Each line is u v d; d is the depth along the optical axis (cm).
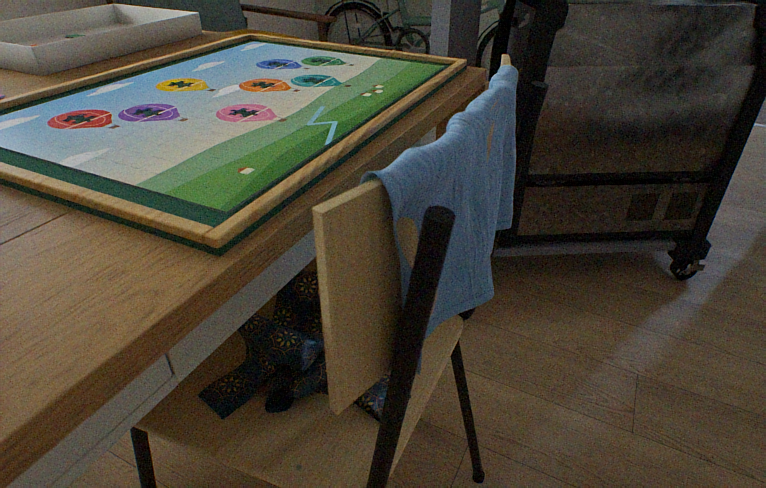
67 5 202.4
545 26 111.5
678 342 129.6
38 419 22.9
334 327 30.7
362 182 30.1
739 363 123.7
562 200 135.7
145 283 30.9
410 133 54.9
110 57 78.0
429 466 99.2
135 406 35.1
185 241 34.2
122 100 58.3
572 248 143.3
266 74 68.7
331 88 63.6
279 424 56.2
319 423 56.4
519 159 56.3
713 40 116.5
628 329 133.4
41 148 46.2
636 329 133.5
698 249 145.4
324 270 28.2
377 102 59.1
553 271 154.9
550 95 119.2
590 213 138.8
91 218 37.3
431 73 70.5
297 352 56.9
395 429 40.6
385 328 35.6
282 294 68.6
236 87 63.4
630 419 109.3
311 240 51.9
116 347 26.3
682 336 131.5
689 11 113.8
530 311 138.9
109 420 33.3
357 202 27.9
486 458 100.9
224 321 42.1
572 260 160.1
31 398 23.5
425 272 30.5
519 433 105.9
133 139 48.3
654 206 139.3
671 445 104.0
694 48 116.8
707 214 141.3
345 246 28.6
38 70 68.9
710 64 118.3
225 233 33.3
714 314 139.1
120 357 26.3
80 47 73.2
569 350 126.6
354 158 47.3
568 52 114.7
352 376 34.6
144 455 65.2
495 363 122.5
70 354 25.8
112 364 25.9
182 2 214.2
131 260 32.9
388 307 34.8
